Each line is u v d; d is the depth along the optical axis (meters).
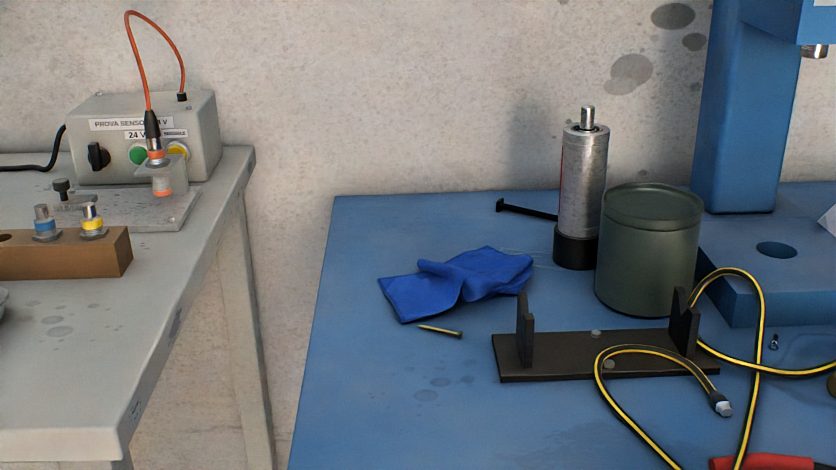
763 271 0.789
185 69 1.036
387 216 1.035
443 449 0.619
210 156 0.963
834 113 1.082
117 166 0.933
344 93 1.055
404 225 1.008
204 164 0.936
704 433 0.627
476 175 1.110
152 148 0.832
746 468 0.579
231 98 1.054
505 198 1.081
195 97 0.963
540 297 0.832
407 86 1.053
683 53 1.041
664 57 1.043
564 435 0.630
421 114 1.070
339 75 1.044
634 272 0.767
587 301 0.822
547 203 1.062
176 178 0.883
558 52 1.037
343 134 1.079
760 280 0.772
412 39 1.026
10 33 1.009
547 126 1.081
